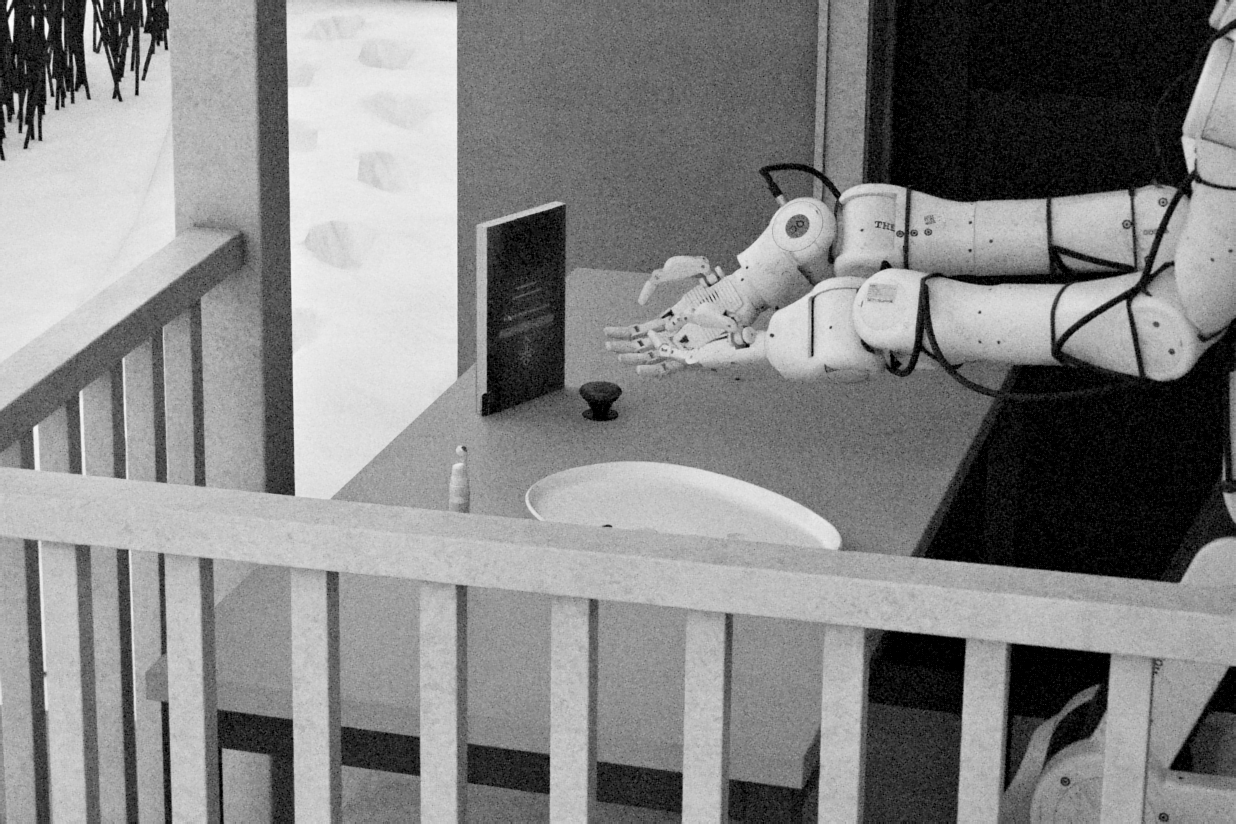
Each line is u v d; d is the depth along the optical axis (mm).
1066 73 4381
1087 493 4540
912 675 4072
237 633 2937
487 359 3518
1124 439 4503
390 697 2796
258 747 2849
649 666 2860
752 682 2825
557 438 3463
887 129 4437
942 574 2443
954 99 4435
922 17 4416
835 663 2474
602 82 4409
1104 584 2422
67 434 3022
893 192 3415
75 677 2672
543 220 3545
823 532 3147
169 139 8528
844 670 2474
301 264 7046
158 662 2872
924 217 3399
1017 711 4506
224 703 2836
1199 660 2375
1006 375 3672
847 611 2444
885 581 2431
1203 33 4313
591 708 2555
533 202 4487
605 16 4382
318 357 6445
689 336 3492
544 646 2905
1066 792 3275
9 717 2997
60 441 3026
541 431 3486
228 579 3536
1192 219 2956
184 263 3287
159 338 3236
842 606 2444
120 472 3160
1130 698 2414
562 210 3568
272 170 3430
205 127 3393
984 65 4410
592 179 4452
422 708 2587
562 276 3591
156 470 3257
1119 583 2424
